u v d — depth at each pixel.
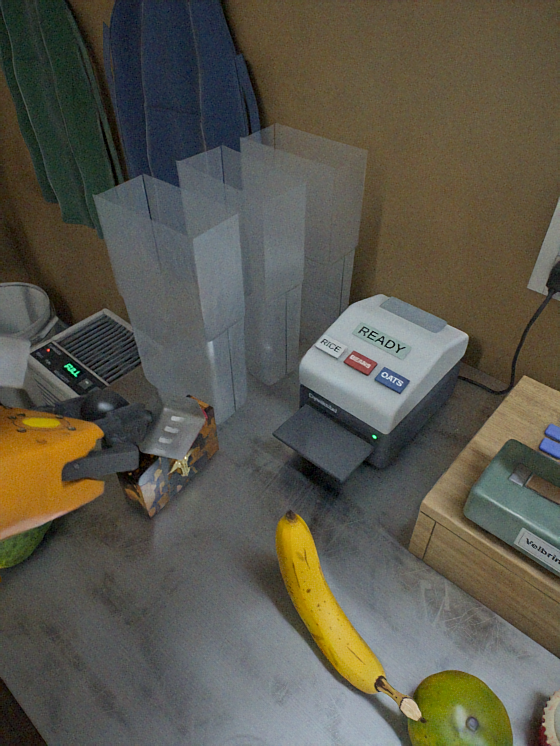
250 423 0.715
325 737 0.463
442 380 0.670
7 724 1.215
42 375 1.286
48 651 0.513
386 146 0.726
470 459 0.555
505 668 0.501
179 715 0.475
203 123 0.861
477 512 0.481
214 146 0.877
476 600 0.546
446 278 0.773
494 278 0.722
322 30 0.699
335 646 0.482
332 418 0.654
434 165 0.694
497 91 0.598
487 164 0.648
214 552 0.585
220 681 0.494
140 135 1.040
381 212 0.788
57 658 0.509
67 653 0.512
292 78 0.769
